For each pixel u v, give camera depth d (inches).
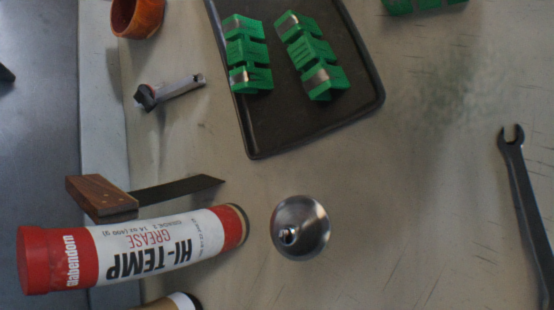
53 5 24.26
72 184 11.41
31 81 19.86
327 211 6.84
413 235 3.73
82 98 20.28
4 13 21.61
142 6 17.56
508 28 2.55
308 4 9.48
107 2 26.38
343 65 7.80
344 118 7.30
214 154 12.46
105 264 6.76
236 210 10.00
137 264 7.14
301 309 5.70
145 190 11.08
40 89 19.87
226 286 9.14
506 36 2.60
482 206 2.08
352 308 4.07
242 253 9.24
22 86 19.34
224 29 11.23
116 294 13.45
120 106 21.36
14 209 14.74
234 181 10.97
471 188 2.62
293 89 9.45
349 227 5.90
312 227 6.91
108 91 21.58
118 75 22.77
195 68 15.10
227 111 12.41
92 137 19.03
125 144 19.85
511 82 2.29
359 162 6.50
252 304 7.59
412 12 5.81
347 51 7.75
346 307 4.29
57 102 19.96
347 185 6.60
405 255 3.61
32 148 17.39
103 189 10.75
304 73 7.67
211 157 12.58
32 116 18.56
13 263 12.77
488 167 2.35
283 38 8.62
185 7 16.94
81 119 19.39
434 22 5.07
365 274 4.48
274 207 8.83
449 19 4.57
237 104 11.35
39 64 20.85
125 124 20.73
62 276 6.11
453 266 2.01
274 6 10.97
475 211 2.21
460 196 2.86
